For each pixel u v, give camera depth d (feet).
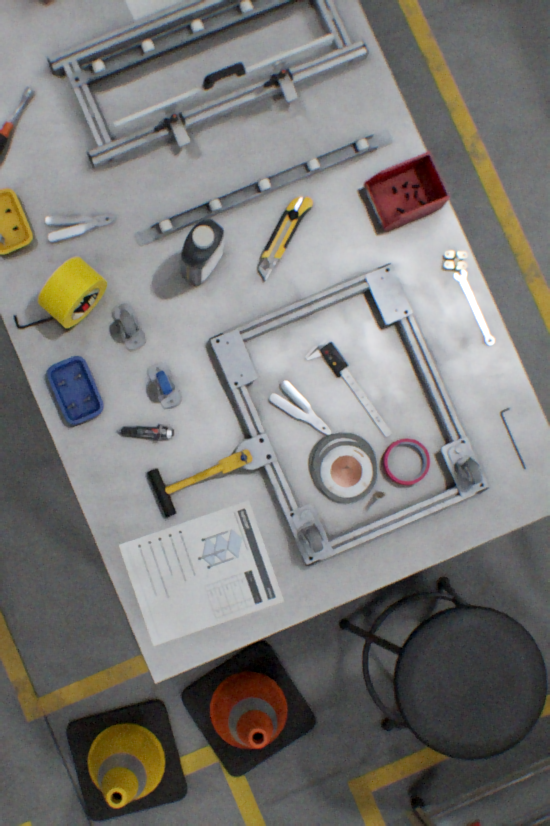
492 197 10.671
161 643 7.732
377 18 10.760
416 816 9.728
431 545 7.763
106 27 7.945
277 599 7.745
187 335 7.836
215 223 7.290
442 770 10.412
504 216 10.662
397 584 10.496
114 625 10.481
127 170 7.893
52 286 7.451
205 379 7.821
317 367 7.824
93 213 7.879
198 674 10.458
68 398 7.802
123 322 7.615
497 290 10.629
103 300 7.849
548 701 10.439
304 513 7.653
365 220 7.874
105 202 7.882
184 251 7.273
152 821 10.393
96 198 7.884
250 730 8.964
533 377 10.589
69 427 7.806
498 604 10.486
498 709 8.298
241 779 10.409
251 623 7.739
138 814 10.396
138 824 10.392
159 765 10.226
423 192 7.873
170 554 7.761
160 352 7.830
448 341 7.832
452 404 7.715
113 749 9.810
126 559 7.760
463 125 10.706
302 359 7.827
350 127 7.906
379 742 10.426
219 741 10.363
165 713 10.376
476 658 8.319
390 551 7.762
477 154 10.691
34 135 7.907
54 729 10.435
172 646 7.732
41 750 10.426
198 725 10.372
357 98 7.917
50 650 10.471
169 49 7.936
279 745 10.361
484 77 10.731
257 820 10.390
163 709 10.378
